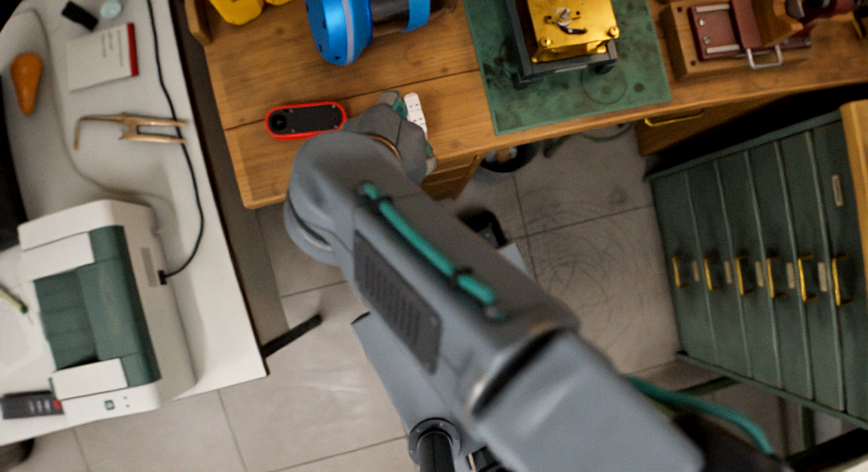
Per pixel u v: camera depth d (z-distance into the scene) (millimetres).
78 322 733
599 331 1739
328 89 700
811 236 994
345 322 1635
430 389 767
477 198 1631
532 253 1676
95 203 683
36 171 802
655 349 1772
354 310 1633
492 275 245
